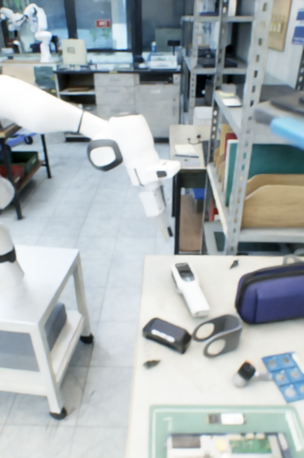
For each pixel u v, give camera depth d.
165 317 0.974
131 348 1.833
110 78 4.329
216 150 1.734
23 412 1.538
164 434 0.700
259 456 0.655
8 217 3.024
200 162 1.990
